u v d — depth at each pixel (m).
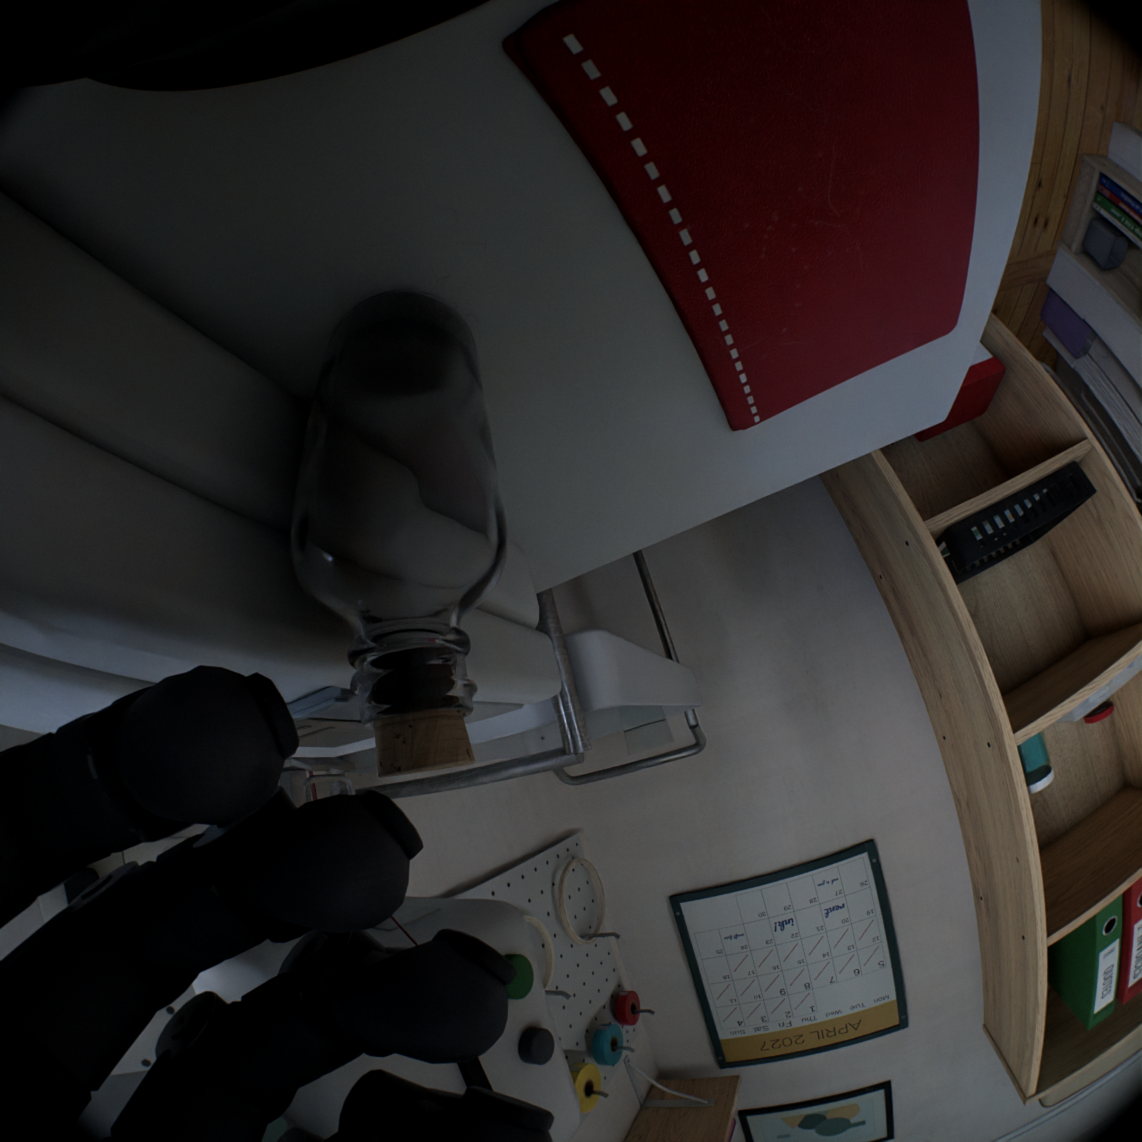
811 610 0.798
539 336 0.108
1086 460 0.406
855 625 0.753
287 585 0.070
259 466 0.071
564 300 0.100
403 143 0.053
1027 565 0.597
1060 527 0.527
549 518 0.195
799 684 0.767
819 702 0.741
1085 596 0.489
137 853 0.167
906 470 0.757
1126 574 0.366
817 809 0.679
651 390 0.138
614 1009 0.561
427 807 0.503
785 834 0.687
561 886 0.598
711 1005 0.596
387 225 0.068
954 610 0.447
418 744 0.053
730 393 0.143
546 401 0.131
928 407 0.180
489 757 0.608
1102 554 0.421
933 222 0.080
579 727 0.261
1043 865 0.378
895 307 0.113
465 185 0.065
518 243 0.082
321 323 0.083
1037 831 0.443
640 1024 0.624
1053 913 0.262
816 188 0.073
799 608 0.809
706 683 0.840
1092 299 0.630
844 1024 0.472
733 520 0.917
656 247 0.087
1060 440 0.456
